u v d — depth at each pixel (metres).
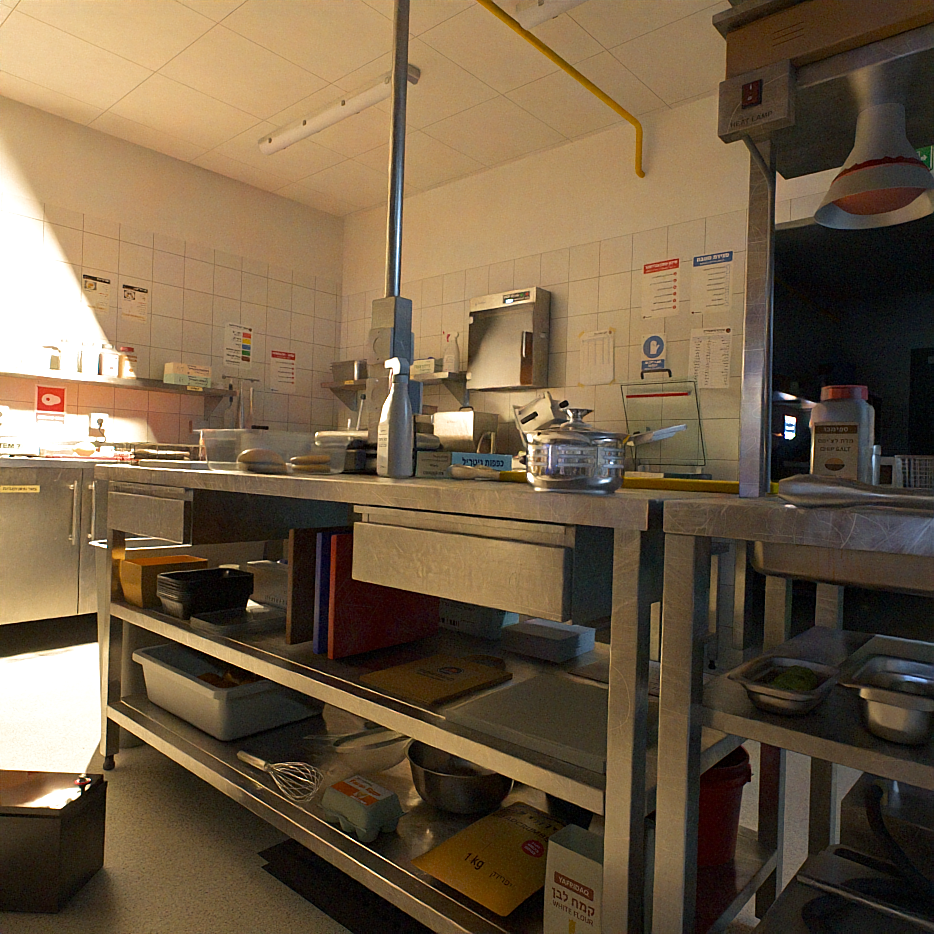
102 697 2.057
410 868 1.262
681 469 3.505
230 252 4.657
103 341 4.071
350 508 5.237
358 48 3.141
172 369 4.163
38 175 3.799
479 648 1.654
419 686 1.325
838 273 5.688
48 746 2.204
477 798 1.419
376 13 2.892
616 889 0.925
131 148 4.162
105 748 2.037
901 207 0.951
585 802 0.959
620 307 3.753
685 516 0.841
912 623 4.518
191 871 1.566
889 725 0.756
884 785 1.132
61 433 3.917
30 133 3.766
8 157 3.692
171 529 1.724
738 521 0.798
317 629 1.514
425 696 1.269
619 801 0.925
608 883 0.933
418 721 1.179
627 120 3.562
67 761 2.102
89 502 3.383
